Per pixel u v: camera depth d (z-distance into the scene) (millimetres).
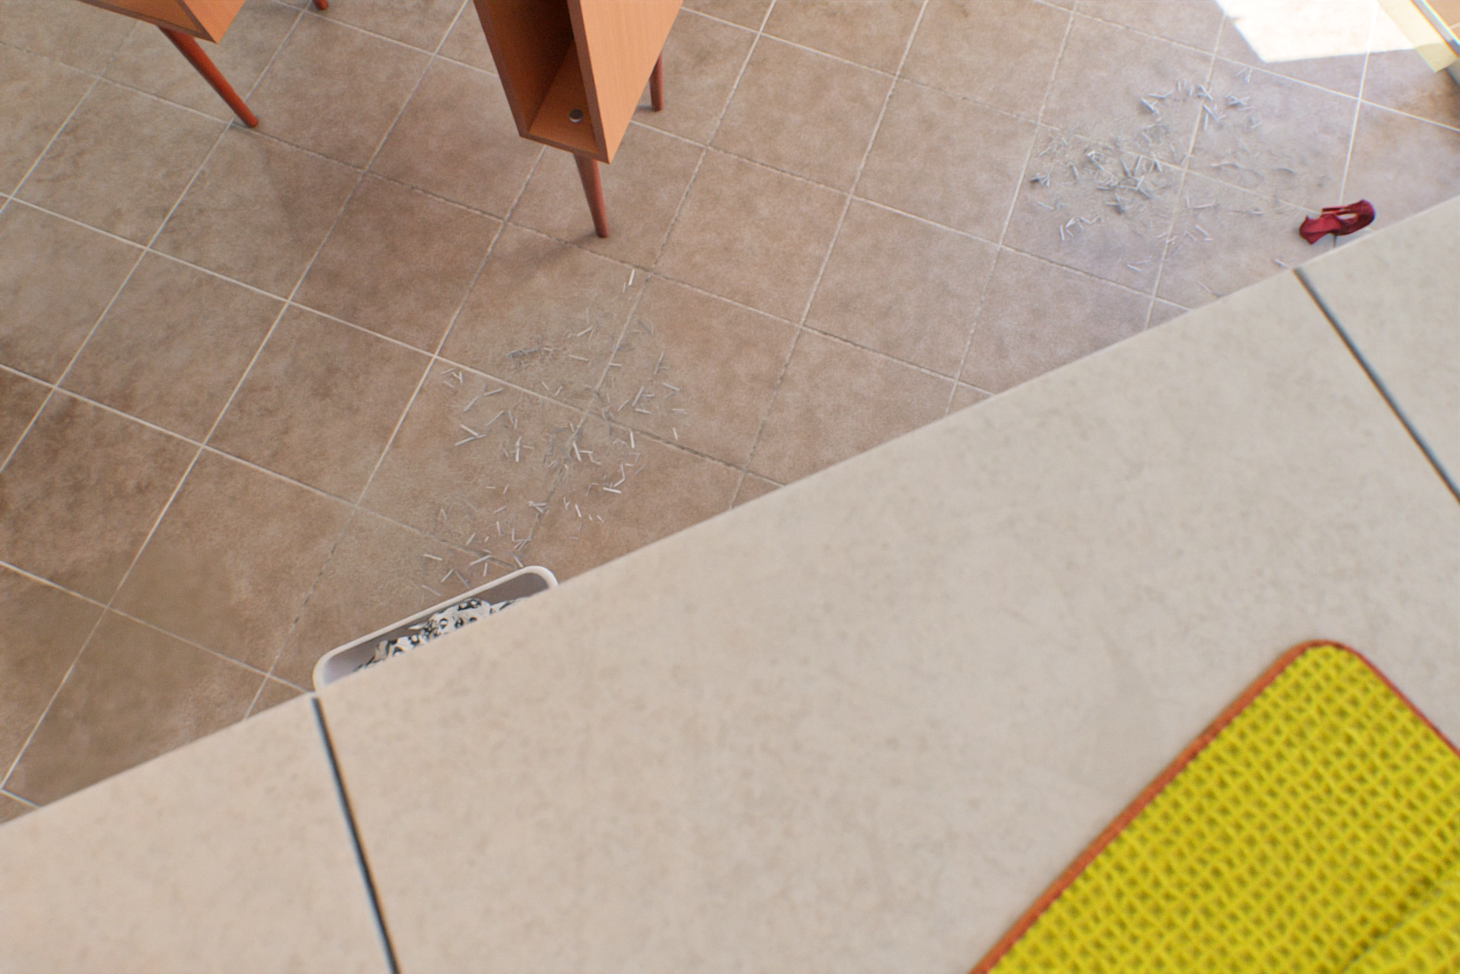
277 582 1294
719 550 278
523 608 271
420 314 1430
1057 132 1557
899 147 1542
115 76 1562
